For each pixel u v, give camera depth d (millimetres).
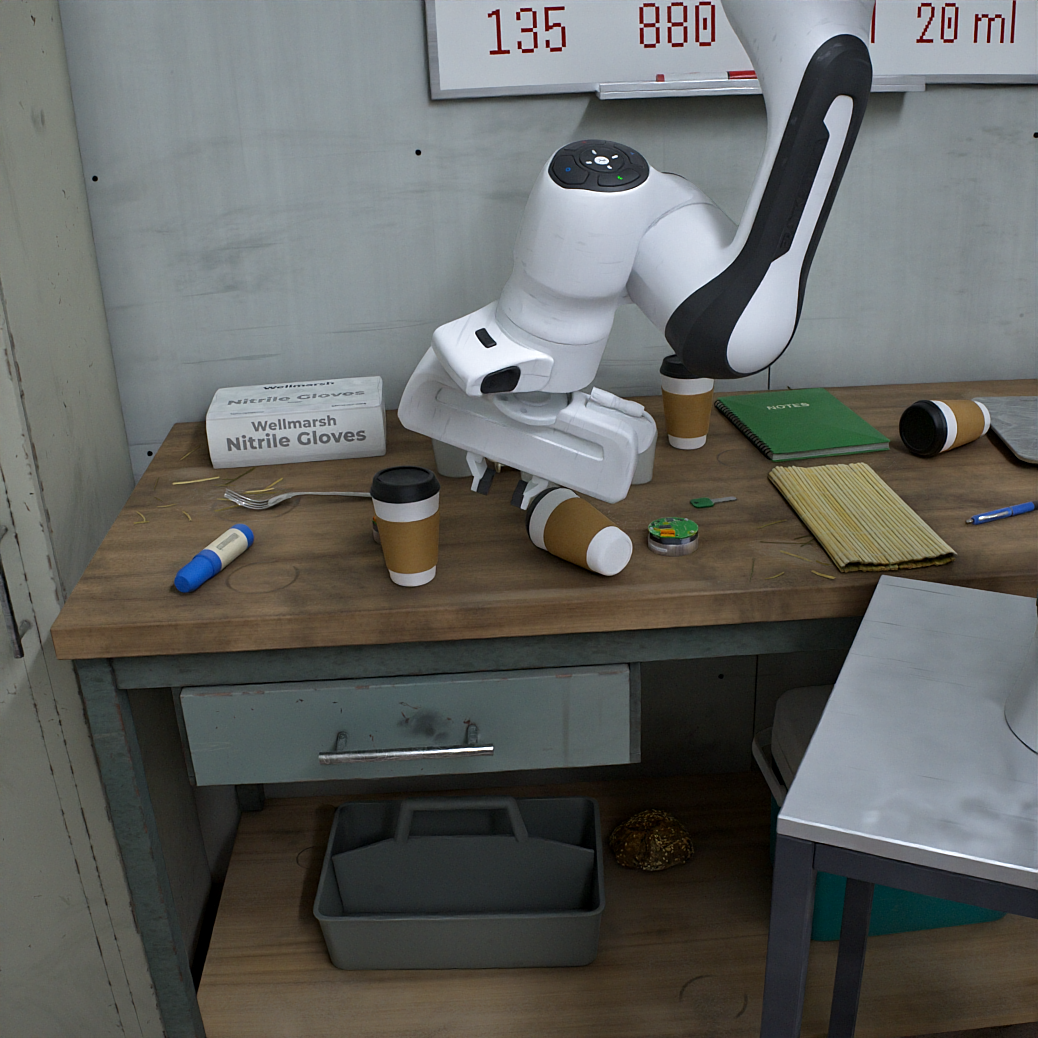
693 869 1743
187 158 1548
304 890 1742
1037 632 897
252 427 1500
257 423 1498
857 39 794
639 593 1175
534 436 1013
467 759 1255
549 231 870
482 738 1245
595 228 859
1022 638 1036
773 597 1174
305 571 1251
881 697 968
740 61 1501
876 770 882
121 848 1302
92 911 1592
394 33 1493
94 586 1243
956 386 1673
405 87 1521
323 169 1560
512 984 1561
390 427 1623
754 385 1698
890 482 1384
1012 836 805
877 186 1586
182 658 1211
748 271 852
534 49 1490
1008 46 1497
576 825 1761
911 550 1206
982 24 1485
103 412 1598
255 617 1169
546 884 1660
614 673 1218
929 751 899
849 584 1171
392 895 1675
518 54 1492
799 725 1579
